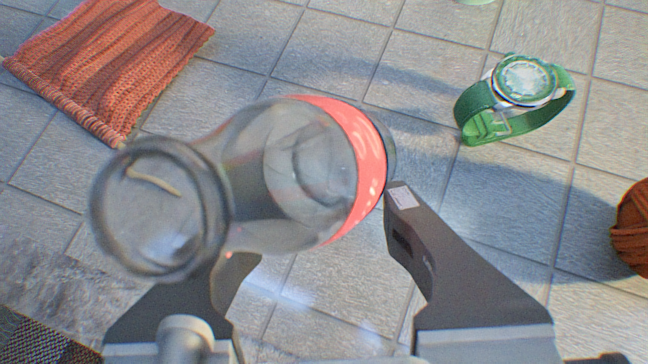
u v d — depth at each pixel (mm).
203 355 136
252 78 407
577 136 354
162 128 394
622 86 369
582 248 318
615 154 345
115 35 431
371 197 160
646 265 267
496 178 346
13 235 368
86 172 383
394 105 382
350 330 311
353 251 333
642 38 387
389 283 321
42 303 341
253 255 193
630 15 398
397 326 309
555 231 325
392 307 314
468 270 153
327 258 333
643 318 295
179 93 408
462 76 387
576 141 353
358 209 147
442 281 150
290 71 406
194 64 420
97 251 352
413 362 114
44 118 411
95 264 348
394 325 309
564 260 316
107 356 137
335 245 336
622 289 304
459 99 319
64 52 434
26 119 413
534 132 359
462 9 418
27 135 405
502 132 343
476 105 306
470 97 310
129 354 136
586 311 301
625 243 275
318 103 143
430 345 133
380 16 423
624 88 368
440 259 158
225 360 135
